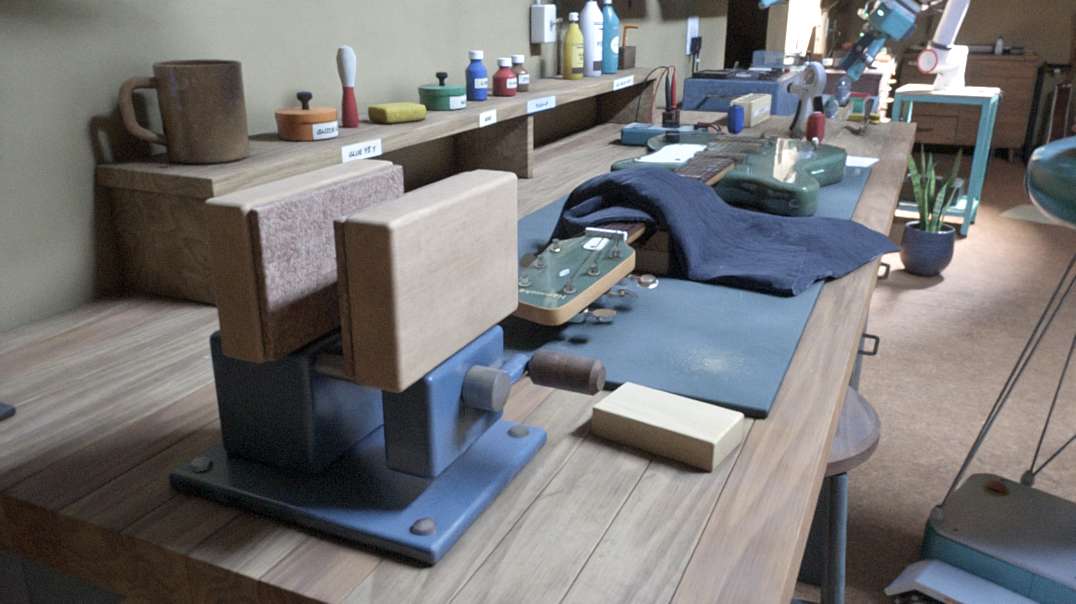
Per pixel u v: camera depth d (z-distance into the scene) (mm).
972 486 1800
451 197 459
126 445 581
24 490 528
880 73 4325
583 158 1615
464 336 489
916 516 2085
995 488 1776
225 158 844
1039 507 1727
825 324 796
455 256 466
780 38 4393
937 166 6368
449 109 1241
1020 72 6208
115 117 853
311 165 903
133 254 868
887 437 2457
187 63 870
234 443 536
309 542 478
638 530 489
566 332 754
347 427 538
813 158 1318
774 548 473
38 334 771
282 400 507
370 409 559
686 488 531
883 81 4551
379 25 1227
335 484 512
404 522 475
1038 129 6630
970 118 6427
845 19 6729
